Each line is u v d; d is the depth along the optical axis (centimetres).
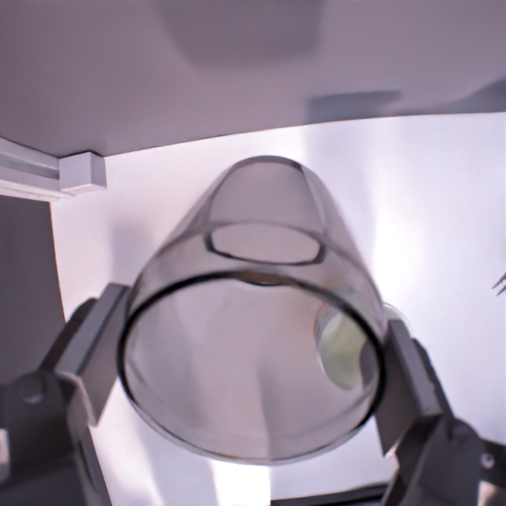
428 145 34.1
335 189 34.9
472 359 33.9
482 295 33.8
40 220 35.1
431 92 27.5
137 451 36.9
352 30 17.5
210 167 35.8
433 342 34.3
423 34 17.7
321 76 23.6
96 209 36.8
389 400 8.4
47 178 31.2
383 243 34.6
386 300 34.7
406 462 7.0
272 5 14.8
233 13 15.2
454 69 22.6
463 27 16.7
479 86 25.9
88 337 7.7
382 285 34.7
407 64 22.0
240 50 18.9
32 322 31.4
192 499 36.5
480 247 33.8
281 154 35.3
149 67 19.4
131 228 36.5
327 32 17.6
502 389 33.6
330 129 34.9
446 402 7.5
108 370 8.4
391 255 34.6
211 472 36.3
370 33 17.8
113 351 8.7
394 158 34.4
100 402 7.9
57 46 15.0
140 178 36.4
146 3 13.4
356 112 32.4
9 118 21.8
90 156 33.2
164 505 36.8
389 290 34.6
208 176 35.8
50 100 20.8
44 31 13.6
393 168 34.4
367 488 34.7
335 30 17.4
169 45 17.3
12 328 28.3
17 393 5.8
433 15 15.7
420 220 34.3
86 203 36.9
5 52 14.3
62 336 8.0
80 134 28.4
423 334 34.4
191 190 36.0
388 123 34.4
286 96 27.0
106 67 18.3
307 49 19.5
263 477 35.8
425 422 7.0
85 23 13.8
